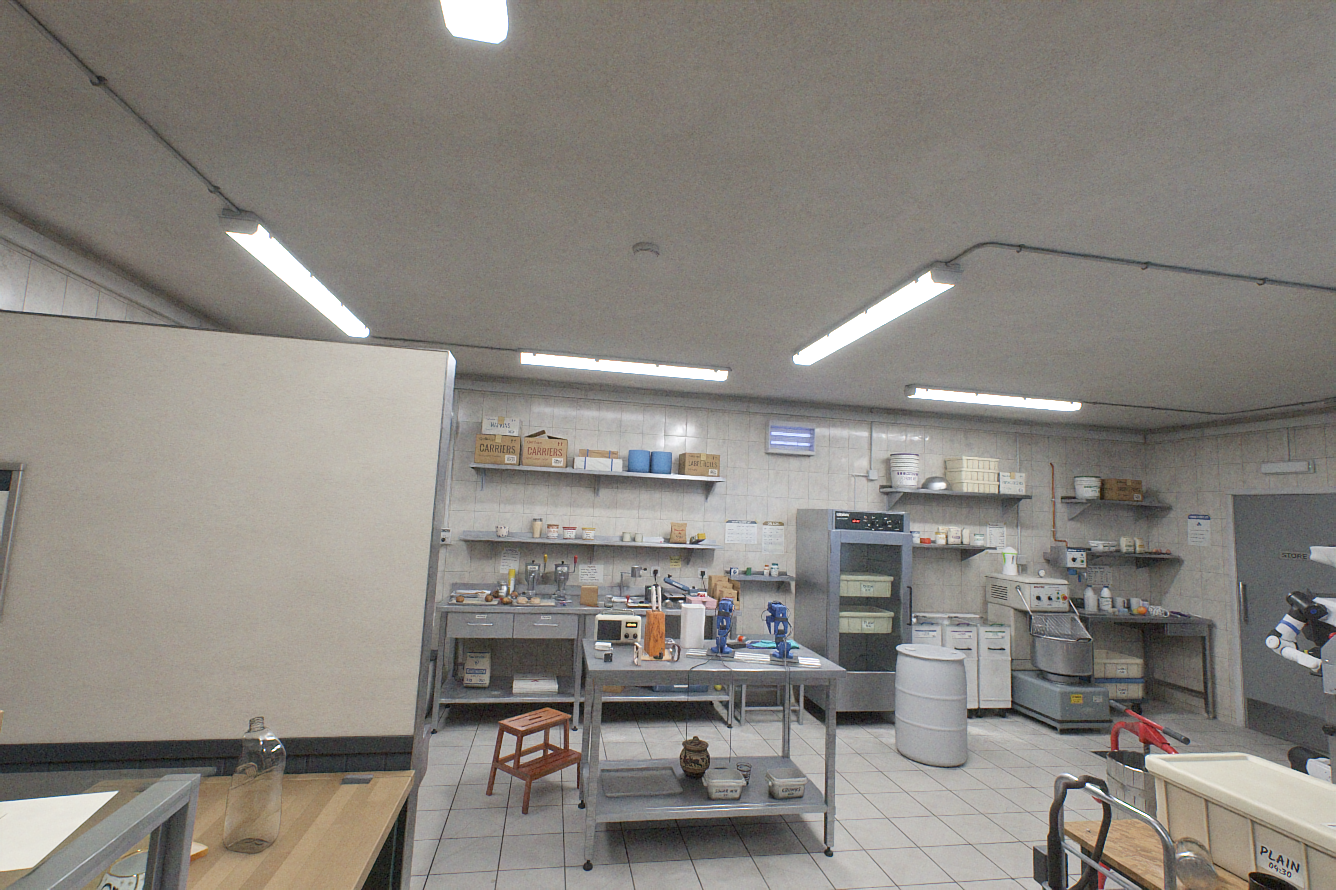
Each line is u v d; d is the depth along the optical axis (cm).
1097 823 199.4
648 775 330.5
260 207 239.1
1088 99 157.9
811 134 177.2
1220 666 569.0
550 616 460.5
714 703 540.5
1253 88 151.8
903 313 324.9
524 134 183.7
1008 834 335.4
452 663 499.4
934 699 425.7
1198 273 255.4
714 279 289.9
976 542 574.5
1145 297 287.9
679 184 207.5
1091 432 639.4
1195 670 590.3
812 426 575.2
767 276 283.3
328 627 168.6
